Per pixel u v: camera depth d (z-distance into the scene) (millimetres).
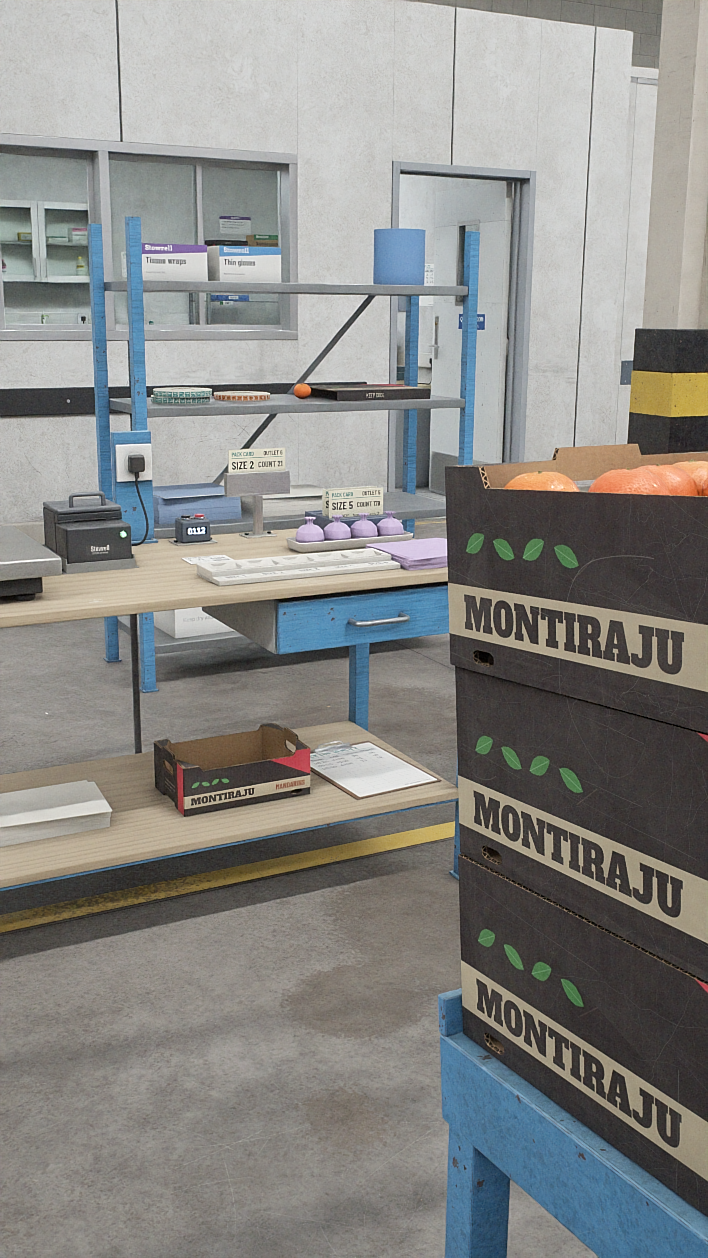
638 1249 855
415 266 4593
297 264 7095
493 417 8200
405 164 7256
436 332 8747
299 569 2622
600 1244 895
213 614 2849
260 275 4340
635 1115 867
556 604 879
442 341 8695
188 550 2878
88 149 6429
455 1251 1092
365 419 7522
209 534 2962
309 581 2565
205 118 6675
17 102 6227
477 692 993
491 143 7496
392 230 4547
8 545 2457
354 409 4437
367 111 7088
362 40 6981
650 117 8037
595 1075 904
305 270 7131
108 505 2701
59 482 6752
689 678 768
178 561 2753
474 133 7429
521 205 7768
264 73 6768
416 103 7215
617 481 919
